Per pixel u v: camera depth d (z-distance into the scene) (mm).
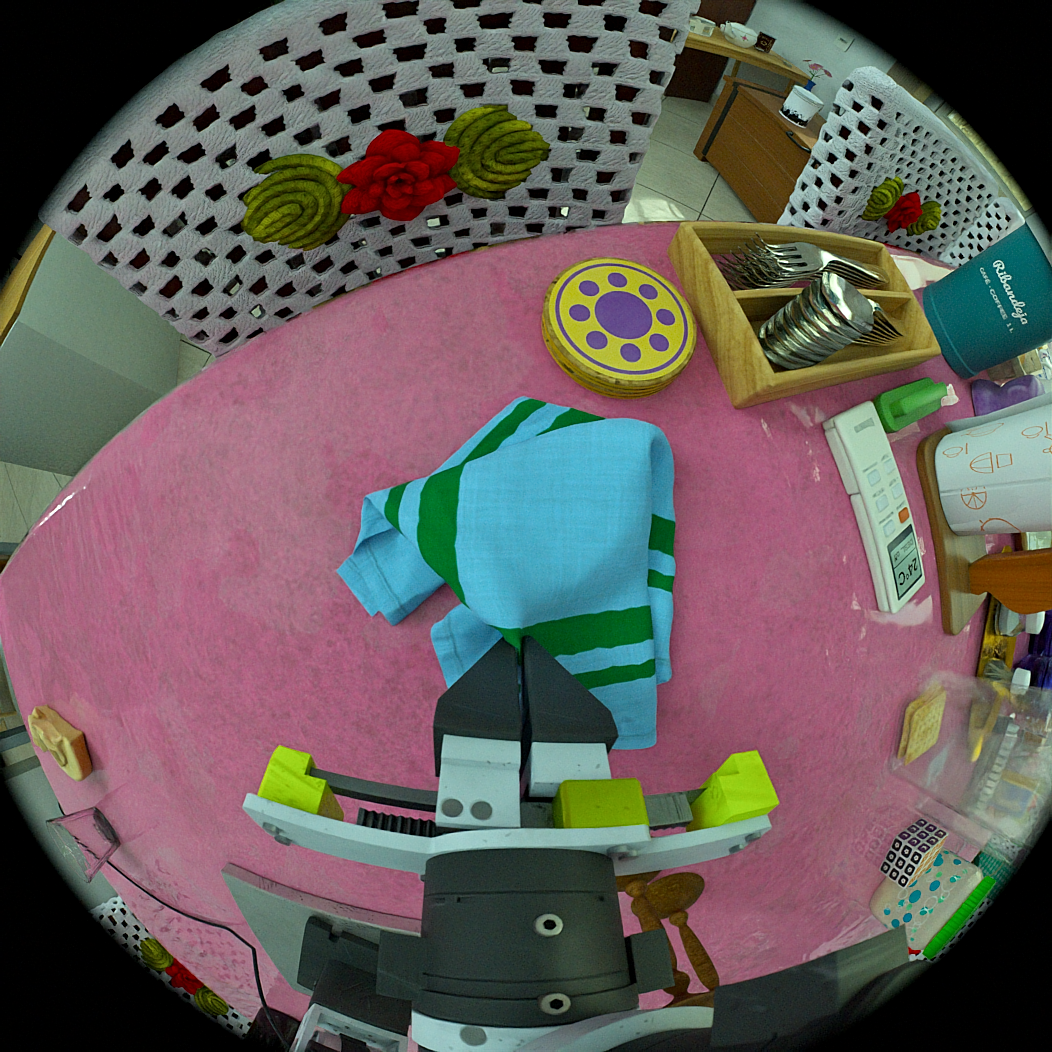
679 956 201
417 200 226
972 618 238
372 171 184
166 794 184
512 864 72
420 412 212
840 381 223
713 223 189
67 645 181
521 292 212
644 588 206
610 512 183
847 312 166
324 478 209
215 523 202
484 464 189
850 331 171
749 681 218
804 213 289
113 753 179
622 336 203
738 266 216
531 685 132
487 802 94
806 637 223
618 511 184
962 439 193
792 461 228
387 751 203
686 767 213
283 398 202
